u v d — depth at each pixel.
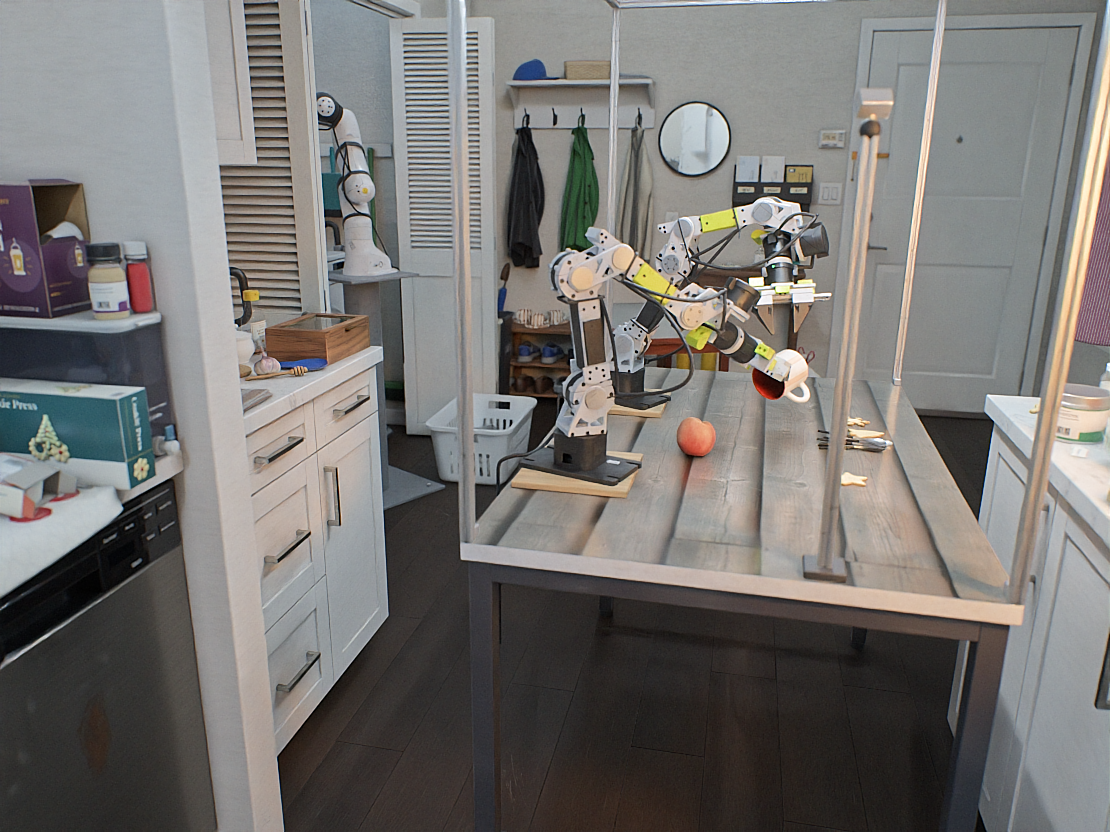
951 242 4.662
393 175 4.358
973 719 1.274
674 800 1.978
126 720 1.441
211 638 1.609
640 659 2.532
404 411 4.697
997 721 1.741
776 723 2.249
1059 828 1.401
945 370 4.857
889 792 2.007
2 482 1.203
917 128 4.549
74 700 1.321
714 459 1.778
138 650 1.459
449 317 4.313
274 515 1.876
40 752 1.261
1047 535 1.524
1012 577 1.200
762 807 1.958
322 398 2.045
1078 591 1.391
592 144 4.929
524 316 5.118
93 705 1.362
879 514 1.508
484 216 4.139
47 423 1.322
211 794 1.703
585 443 1.625
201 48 1.384
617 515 1.497
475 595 1.421
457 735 2.195
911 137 4.567
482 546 1.381
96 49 1.337
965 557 1.347
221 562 1.556
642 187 4.792
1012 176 4.514
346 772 2.061
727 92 4.699
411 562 3.128
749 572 1.294
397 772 2.062
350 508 2.252
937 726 2.241
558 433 1.650
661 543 1.390
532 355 5.112
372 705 2.313
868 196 1.133
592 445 1.631
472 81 3.992
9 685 1.197
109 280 1.338
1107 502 1.298
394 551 3.213
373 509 2.392
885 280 4.790
